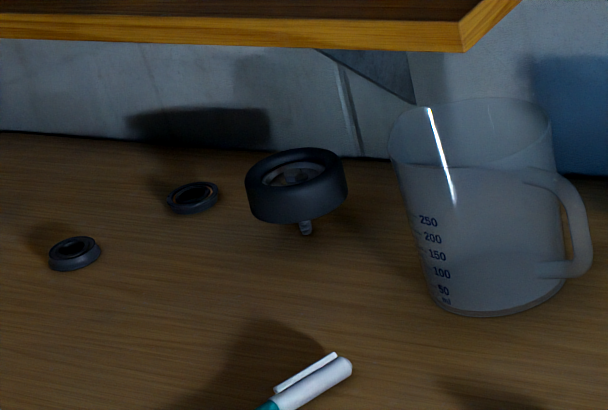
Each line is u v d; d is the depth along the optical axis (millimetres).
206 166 1213
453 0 918
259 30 973
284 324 993
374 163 1150
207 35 998
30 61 1325
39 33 1081
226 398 939
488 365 904
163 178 1213
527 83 1064
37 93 1336
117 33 1041
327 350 957
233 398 937
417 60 1106
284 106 1191
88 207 1202
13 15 1088
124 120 1291
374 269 1024
